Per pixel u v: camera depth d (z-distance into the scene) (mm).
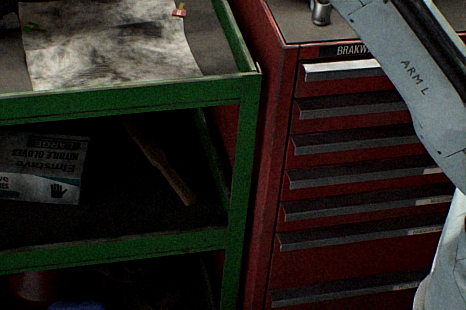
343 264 1985
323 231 1898
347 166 1807
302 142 1727
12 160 1955
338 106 1684
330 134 1749
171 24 1828
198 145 2136
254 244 1918
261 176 1820
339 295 2000
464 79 843
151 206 1988
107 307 2133
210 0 1927
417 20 828
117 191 2012
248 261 1978
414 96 931
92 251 1856
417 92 927
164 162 2025
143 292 2216
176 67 1756
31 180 1935
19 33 1800
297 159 1773
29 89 1681
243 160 1796
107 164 2070
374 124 1764
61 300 2227
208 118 2210
